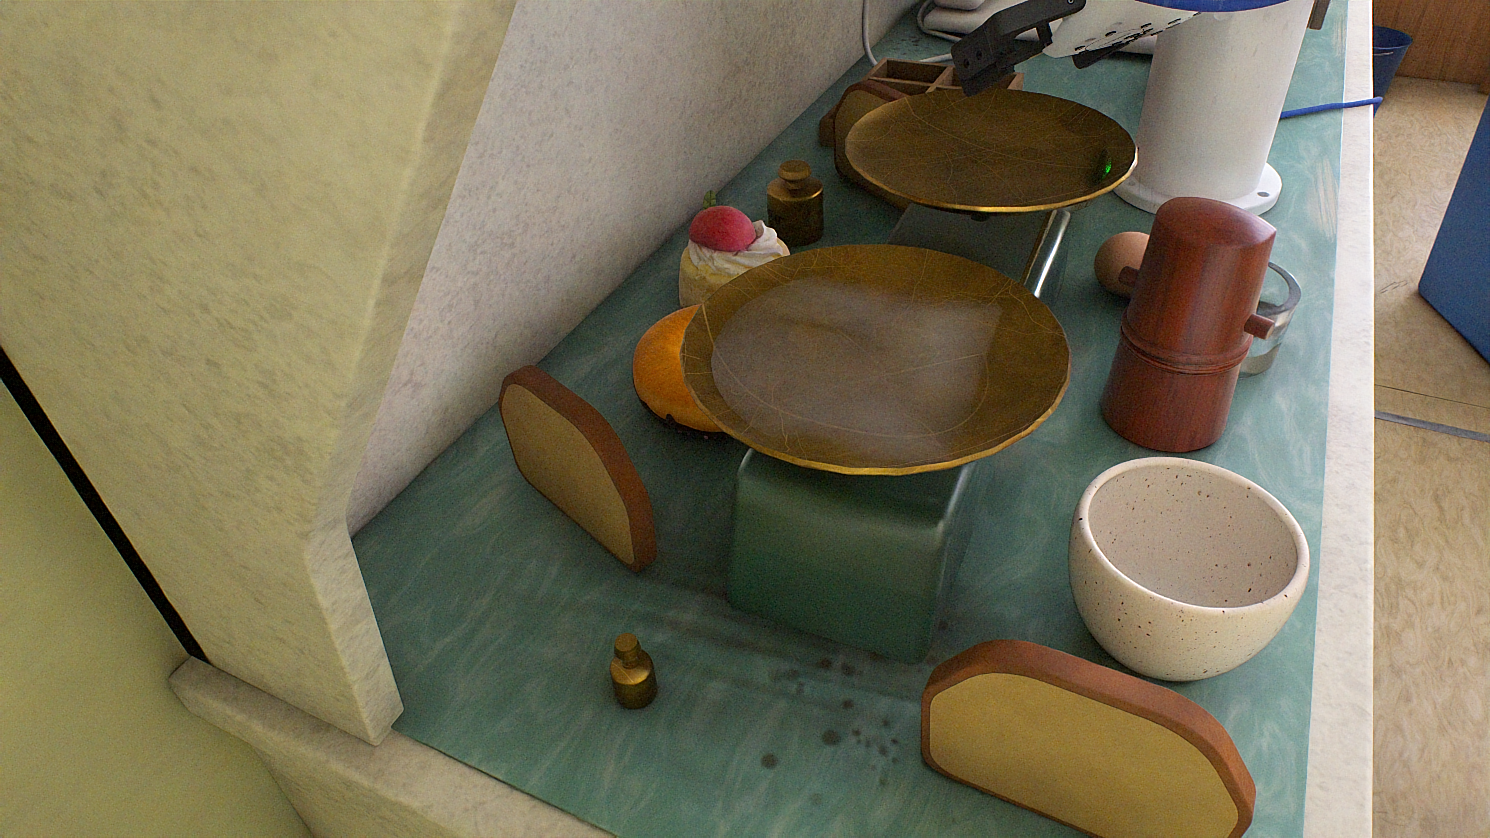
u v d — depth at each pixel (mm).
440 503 528
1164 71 691
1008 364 406
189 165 220
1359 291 641
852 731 407
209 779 494
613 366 617
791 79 877
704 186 777
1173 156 711
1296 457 519
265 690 439
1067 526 490
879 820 377
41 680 400
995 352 412
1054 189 522
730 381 407
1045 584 462
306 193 207
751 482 434
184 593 408
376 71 177
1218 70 661
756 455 440
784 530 432
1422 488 1685
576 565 488
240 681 448
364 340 233
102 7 201
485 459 554
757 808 383
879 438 374
